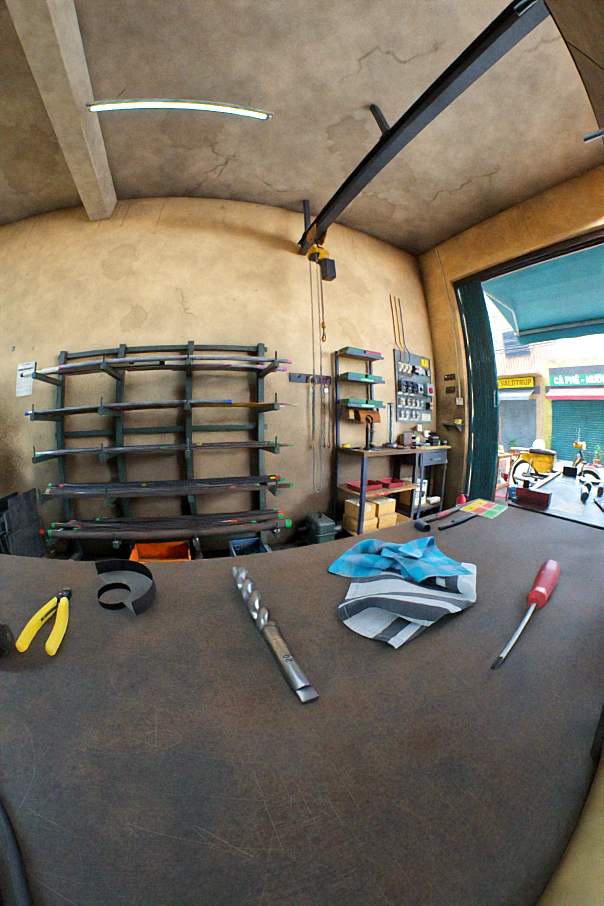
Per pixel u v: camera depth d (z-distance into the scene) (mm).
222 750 83
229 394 2016
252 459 2130
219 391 1987
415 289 2611
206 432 1985
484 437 2258
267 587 300
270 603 266
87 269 1423
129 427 1769
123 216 1423
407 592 236
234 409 2042
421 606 200
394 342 2527
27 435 1421
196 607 248
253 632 215
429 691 118
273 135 954
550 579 170
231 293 1920
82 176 763
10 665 80
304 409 2242
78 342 1522
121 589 254
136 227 1504
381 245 2394
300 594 284
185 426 1878
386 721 101
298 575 329
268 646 184
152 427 1791
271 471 2194
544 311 1843
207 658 173
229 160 1200
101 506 1726
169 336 1799
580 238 665
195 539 1554
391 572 309
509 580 230
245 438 2094
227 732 98
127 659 148
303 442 2267
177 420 1898
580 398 4743
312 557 381
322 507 2393
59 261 1284
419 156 967
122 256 1524
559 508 412
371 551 371
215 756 77
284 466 2229
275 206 1909
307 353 2203
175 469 1926
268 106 665
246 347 1972
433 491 2918
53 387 1484
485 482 2248
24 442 1412
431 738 76
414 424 2709
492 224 1400
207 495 2030
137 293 1645
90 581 252
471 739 64
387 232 2200
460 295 2224
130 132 647
